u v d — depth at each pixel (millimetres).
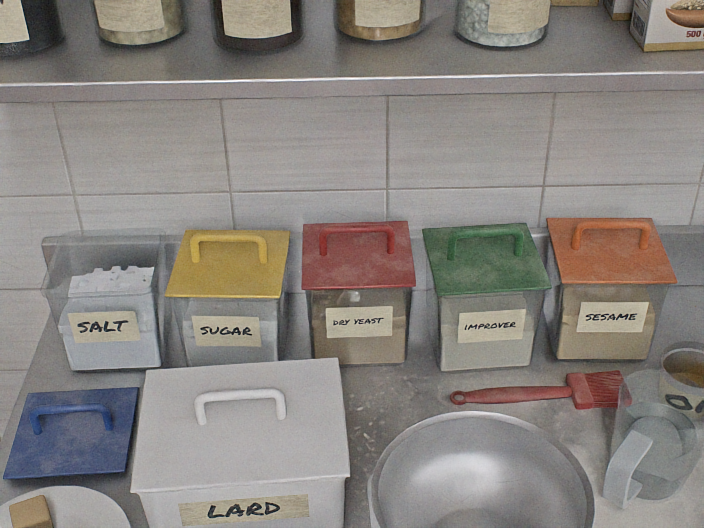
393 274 1092
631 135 1168
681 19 850
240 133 1160
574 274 1087
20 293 1305
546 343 1195
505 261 1109
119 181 1199
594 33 903
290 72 844
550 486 938
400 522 924
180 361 1178
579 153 1183
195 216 1232
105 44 899
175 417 957
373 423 1089
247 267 1107
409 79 836
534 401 1112
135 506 998
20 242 1253
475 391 1112
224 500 905
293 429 941
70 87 837
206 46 892
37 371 1167
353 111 1144
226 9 849
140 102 1133
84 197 1212
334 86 839
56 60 872
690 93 1135
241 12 845
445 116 1149
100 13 874
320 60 863
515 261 1109
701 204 1230
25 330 1345
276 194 1213
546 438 931
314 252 1129
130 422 1082
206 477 894
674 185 1213
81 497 992
